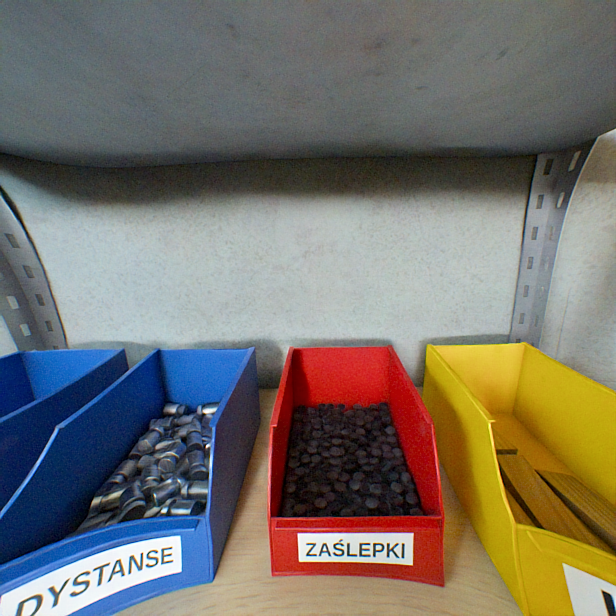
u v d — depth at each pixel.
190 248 0.534
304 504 0.327
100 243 0.533
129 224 0.524
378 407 0.487
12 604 0.270
